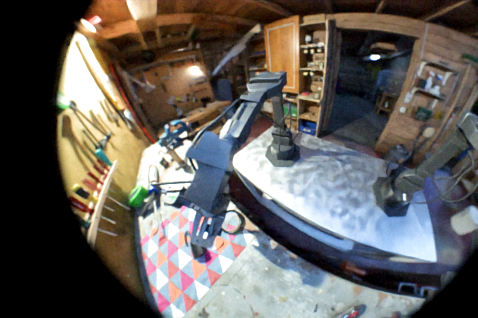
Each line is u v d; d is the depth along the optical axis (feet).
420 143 3.220
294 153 1.855
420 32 1.522
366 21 2.634
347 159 1.664
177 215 0.727
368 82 14.505
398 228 0.568
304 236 2.376
